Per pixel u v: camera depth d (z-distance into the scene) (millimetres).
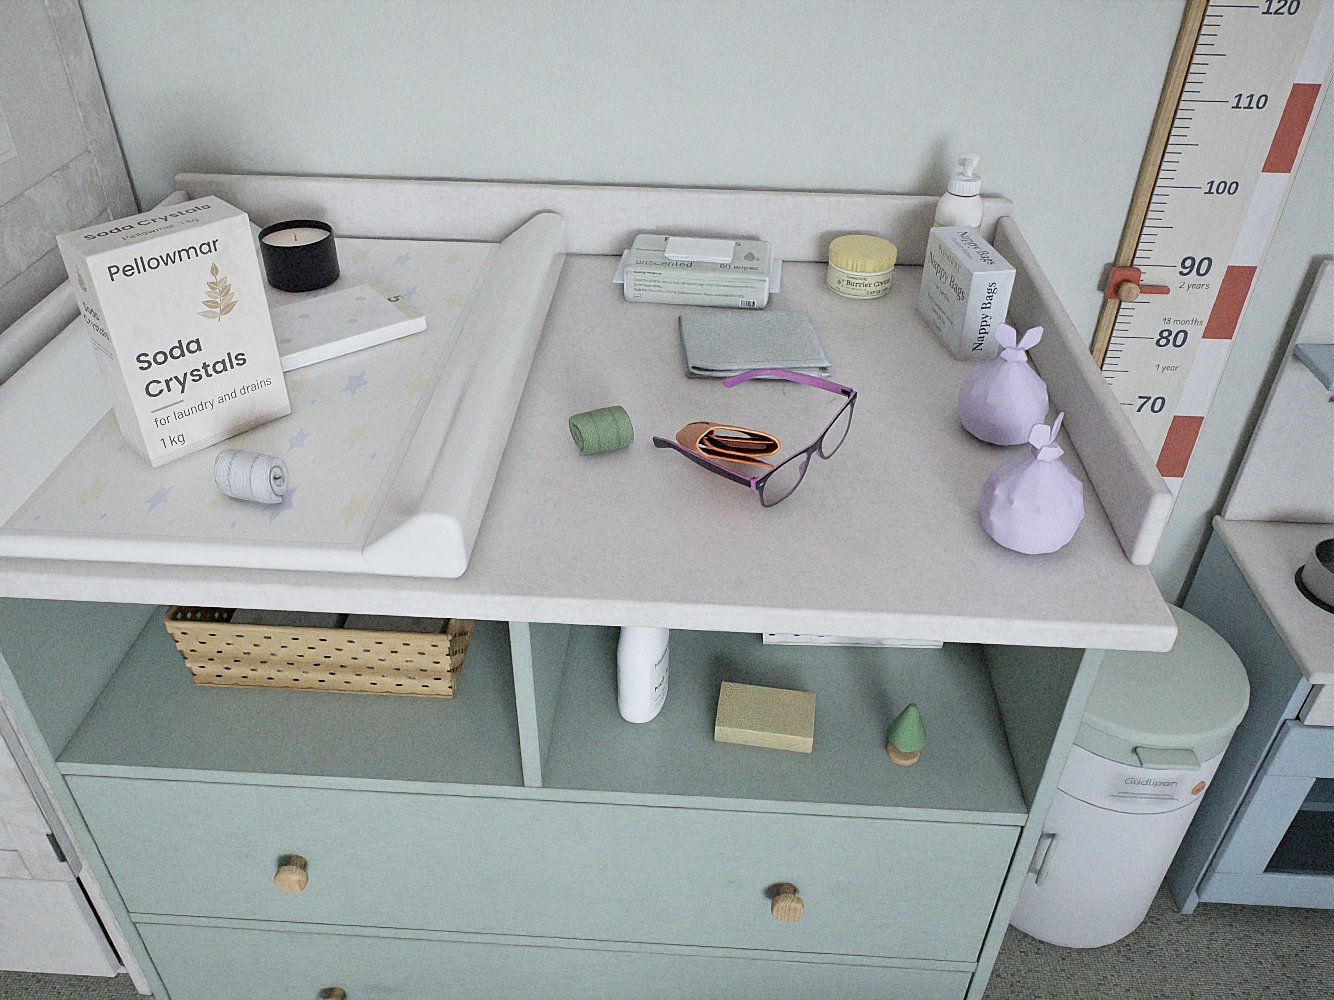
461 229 1317
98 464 902
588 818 1064
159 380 867
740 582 821
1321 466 1451
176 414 890
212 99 1285
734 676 1169
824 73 1227
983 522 862
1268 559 1442
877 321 1190
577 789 1041
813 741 1094
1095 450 923
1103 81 1215
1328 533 1491
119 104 1295
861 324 1183
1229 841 1466
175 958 1263
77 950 1382
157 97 1287
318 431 949
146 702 1128
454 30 1223
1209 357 1394
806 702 1109
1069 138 1254
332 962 1248
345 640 1088
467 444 862
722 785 1047
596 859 1102
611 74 1241
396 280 1210
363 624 1174
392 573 816
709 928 1164
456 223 1313
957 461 962
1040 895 1504
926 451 975
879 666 1184
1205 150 1240
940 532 876
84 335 1013
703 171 1302
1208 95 1204
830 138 1270
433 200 1298
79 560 829
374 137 1301
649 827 1066
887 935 1152
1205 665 1367
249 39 1242
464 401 920
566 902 1150
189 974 1282
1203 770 1333
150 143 1321
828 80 1232
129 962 1426
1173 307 1356
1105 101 1228
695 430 883
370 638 1084
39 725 1034
